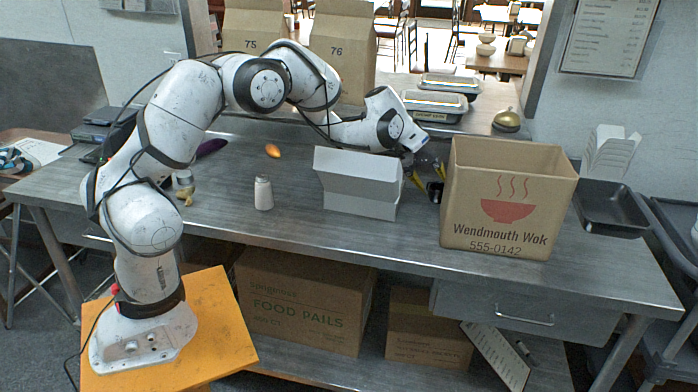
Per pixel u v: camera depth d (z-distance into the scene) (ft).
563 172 3.517
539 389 4.861
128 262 2.526
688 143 4.480
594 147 4.144
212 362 2.963
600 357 5.555
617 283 3.428
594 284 3.409
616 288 3.379
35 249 7.812
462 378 4.949
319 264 4.876
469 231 3.596
